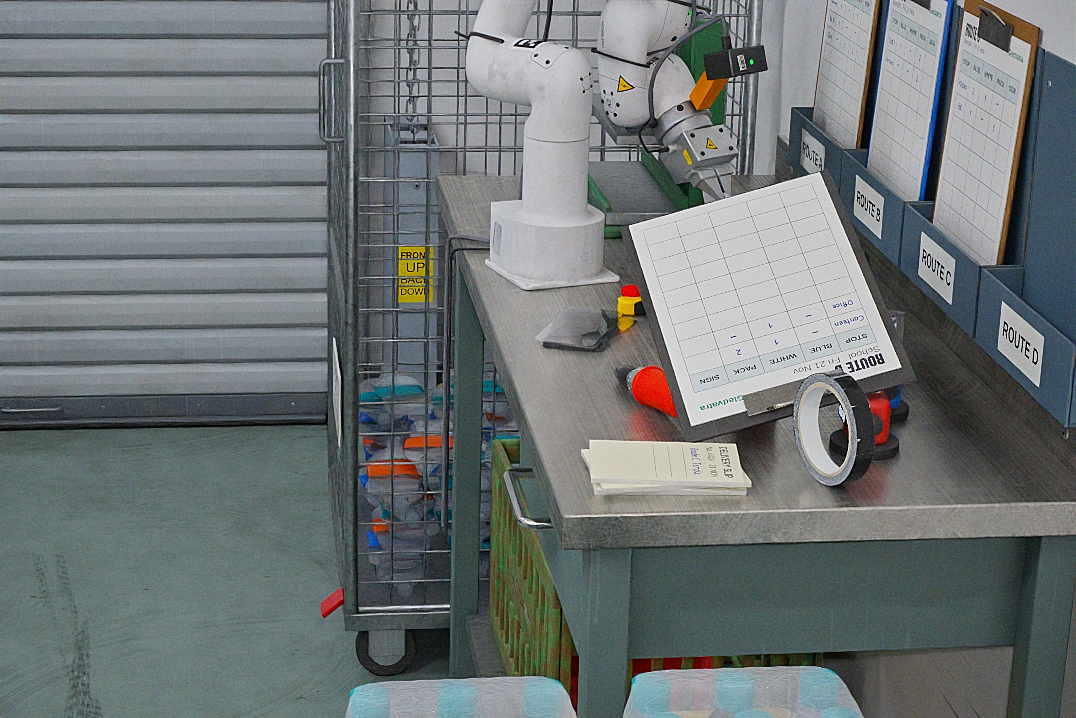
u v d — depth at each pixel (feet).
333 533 13.391
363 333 15.043
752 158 10.759
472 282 8.747
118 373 15.004
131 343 14.945
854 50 9.137
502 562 10.320
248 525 13.472
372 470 11.509
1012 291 7.307
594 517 6.370
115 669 11.538
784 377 6.918
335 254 12.167
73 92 14.349
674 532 6.419
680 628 6.743
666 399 7.017
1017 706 6.890
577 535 6.381
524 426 7.181
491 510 11.196
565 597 6.990
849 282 7.139
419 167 13.987
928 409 7.334
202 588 12.559
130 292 14.851
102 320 14.867
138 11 14.241
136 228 14.713
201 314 14.943
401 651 11.485
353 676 11.546
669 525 6.410
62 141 14.444
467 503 10.706
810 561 6.729
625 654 6.599
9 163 14.444
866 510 6.479
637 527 6.398
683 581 6.693
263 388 15.174
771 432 7.075
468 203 9.859
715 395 6.928
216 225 14.789
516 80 8.517
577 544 6.390
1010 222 7.417
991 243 7.433
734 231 7.416
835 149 9.048
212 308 14.942
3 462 14.372
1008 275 7.287
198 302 14.920
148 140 14.518
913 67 8.353
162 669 11.556
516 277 8.657
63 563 12.837
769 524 6.452
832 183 7.480
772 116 10.805
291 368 15.166
